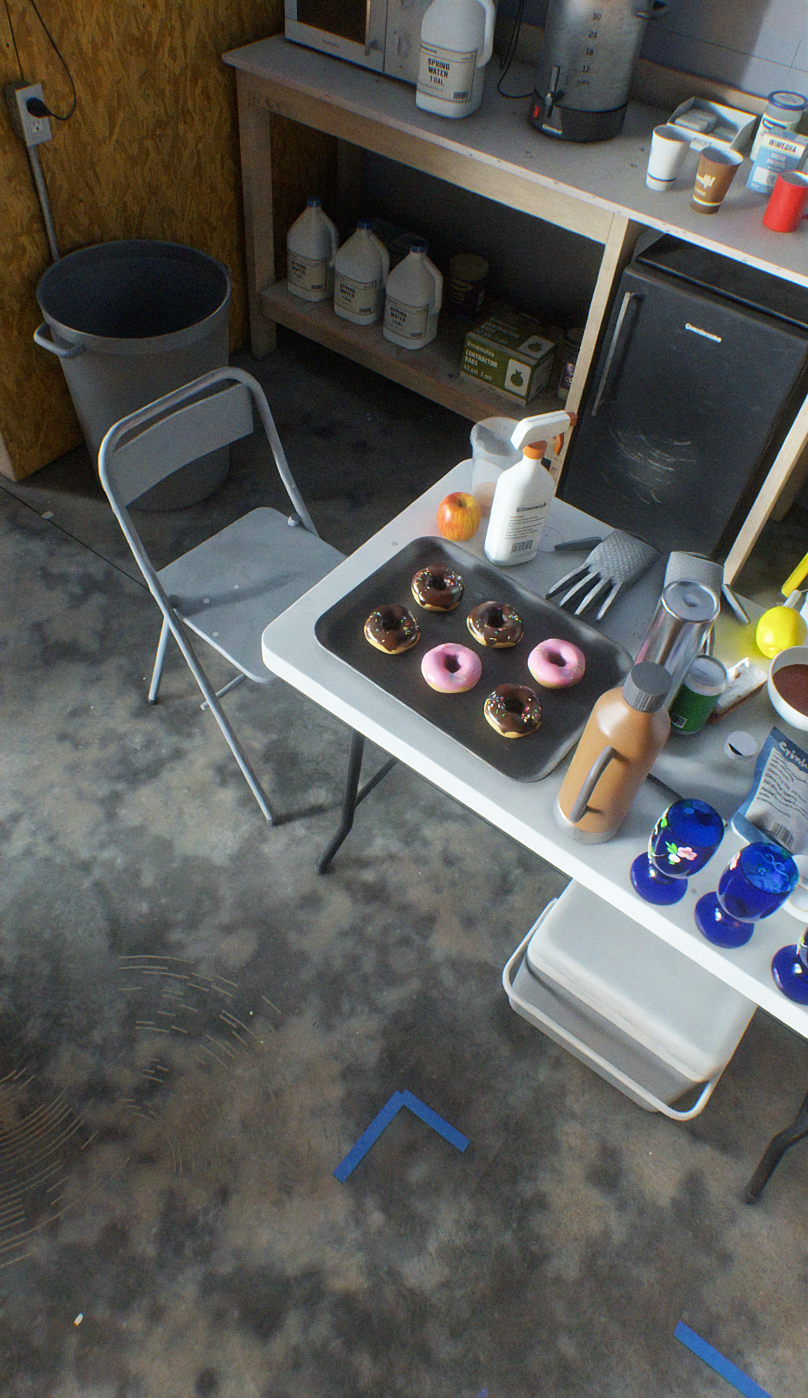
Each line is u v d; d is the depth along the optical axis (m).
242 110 2.536
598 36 2.011
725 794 1.270
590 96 2.103
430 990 1.823
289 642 1.395
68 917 1.873
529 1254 1.548
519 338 2.619
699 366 2.138
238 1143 1.630
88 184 2.338
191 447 1.807
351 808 1.751
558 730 1.317
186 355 2.259
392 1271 1.522
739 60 2.213
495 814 1.252
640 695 0.994
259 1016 1.772
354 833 2.032
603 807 1.135
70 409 2.683
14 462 2.618
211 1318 1.468
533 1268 1.536
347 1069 1.720
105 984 1.792
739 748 1.274
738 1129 1.691
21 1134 1.618
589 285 2.822
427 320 2.742
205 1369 1.427
